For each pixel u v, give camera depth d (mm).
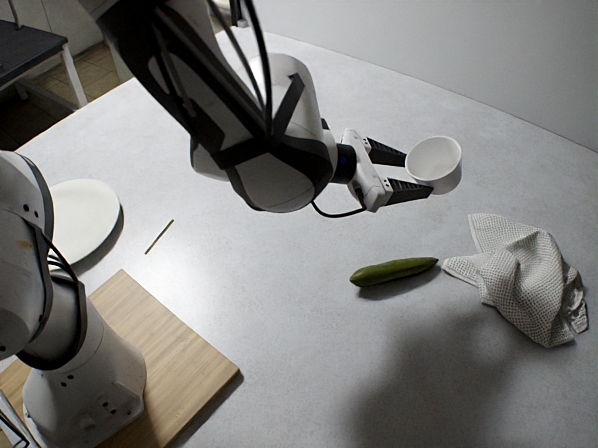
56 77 3368
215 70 301
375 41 1255
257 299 758
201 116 338
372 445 580
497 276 714
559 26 876
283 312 738
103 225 864
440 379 640
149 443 575
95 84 3199
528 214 862
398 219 869
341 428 600
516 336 678
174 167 1011
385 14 1173
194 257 827
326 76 1265
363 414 612
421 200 902
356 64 1311
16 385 632
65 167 1040
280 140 363
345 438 590
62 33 3260
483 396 615
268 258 818
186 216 901
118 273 786
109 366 557
